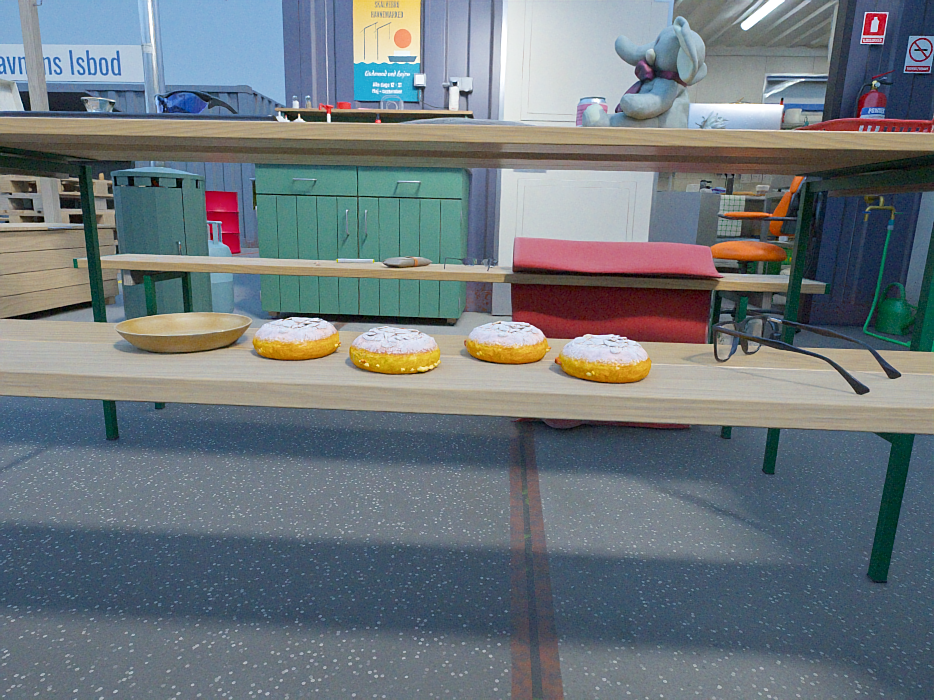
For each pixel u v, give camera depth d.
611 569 1.071
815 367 0.661
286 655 0.843
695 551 1.137
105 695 0.766
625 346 0.584
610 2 3.383
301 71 3.668
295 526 1.189
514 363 0.637
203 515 1.222
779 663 0.853
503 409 0.549
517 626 0.915
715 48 6.188
